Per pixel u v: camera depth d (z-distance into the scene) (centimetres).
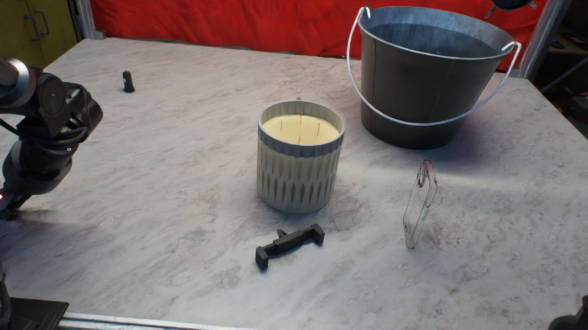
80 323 50.4
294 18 126.6
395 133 89.2
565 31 276.8
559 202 79.5
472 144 94.5
